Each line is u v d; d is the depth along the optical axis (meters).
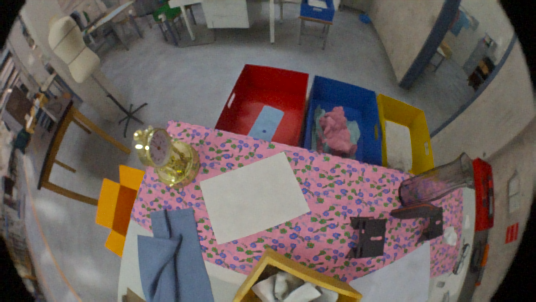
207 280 0.278
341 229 0.315
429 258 0.236
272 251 0.289
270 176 0.375
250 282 0.214
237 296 0.204
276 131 0.947
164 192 0.367
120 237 0.828
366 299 0.229
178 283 0.270
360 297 0.182
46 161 0.459
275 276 0.266
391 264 0.259
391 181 0.349
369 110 0.862
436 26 0.743
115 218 0.916
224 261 0.299
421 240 0.262
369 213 0.323
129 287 0.248
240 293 0.205
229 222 0.335
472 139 0.469
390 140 0.798
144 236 0.317
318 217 0.331
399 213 0.274
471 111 0.513
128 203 1.089
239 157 0.398
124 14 3.340
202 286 0.271
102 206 0.860
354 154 0.852
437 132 0.911
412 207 0.237
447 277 0.178
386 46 1.924
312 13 1.477
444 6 0.505
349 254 0.279
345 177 0.364
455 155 0.624
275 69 0.907
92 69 0.795
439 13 0.619
